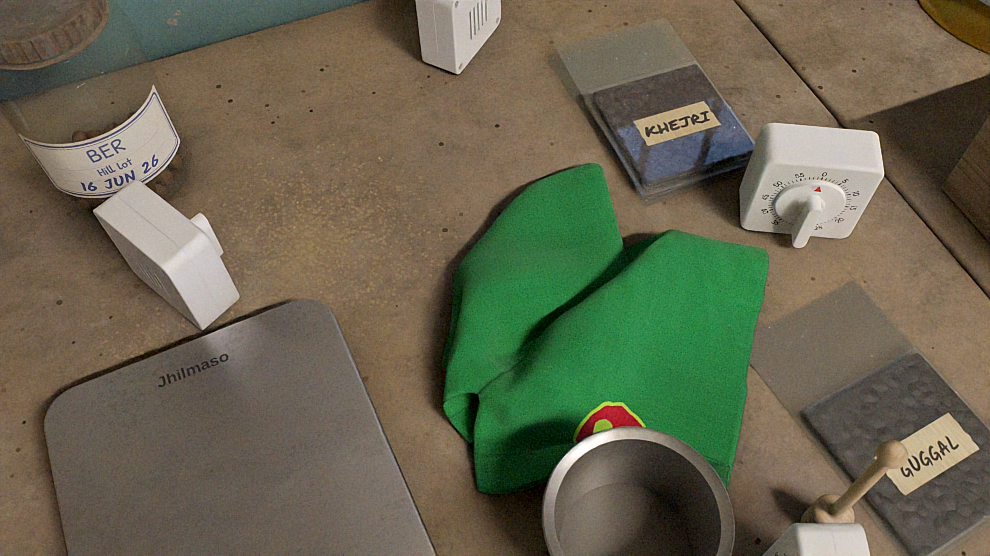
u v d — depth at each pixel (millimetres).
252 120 608
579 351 467
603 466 436
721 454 464
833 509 416
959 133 593
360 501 437
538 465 445
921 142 588
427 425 478
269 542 426
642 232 550
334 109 613
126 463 450
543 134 597
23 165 588
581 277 506
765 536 442
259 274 536
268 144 596
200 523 432
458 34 600
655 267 494
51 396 491
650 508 448
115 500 439
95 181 520
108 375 478
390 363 500
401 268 537
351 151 591
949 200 560
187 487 442
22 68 451
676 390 485
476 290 490
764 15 662
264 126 605
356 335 511
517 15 666
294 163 586
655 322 495
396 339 509
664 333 497
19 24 443
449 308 520
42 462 469
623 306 483
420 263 539
